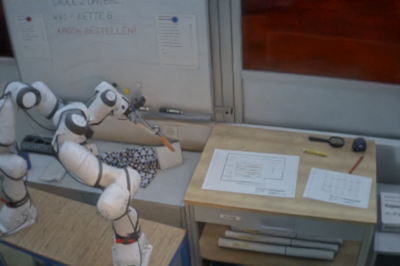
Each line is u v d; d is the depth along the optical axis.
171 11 2.411
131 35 2.546
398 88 2.370
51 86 2.880
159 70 2.627
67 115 2.054
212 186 2.289
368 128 2.570
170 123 2.794
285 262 2.458
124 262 2.096
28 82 2.909
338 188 2.222
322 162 2.380
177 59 2.560
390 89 2.387
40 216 2.422
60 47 2.701
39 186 2.709
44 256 2.211
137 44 2.569
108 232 2.319
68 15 2.567
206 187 2.286
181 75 2.611
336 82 2.451
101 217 2.403
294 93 2.571
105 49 2.635
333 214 2.092
